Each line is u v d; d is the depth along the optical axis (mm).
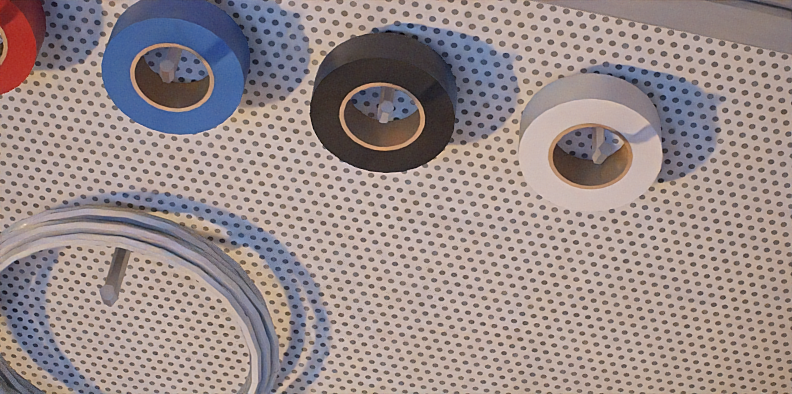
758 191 843
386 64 775
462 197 861
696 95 809
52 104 843
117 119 846
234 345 940
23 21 775
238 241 891
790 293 884
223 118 802
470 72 811
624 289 891
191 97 804
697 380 930
